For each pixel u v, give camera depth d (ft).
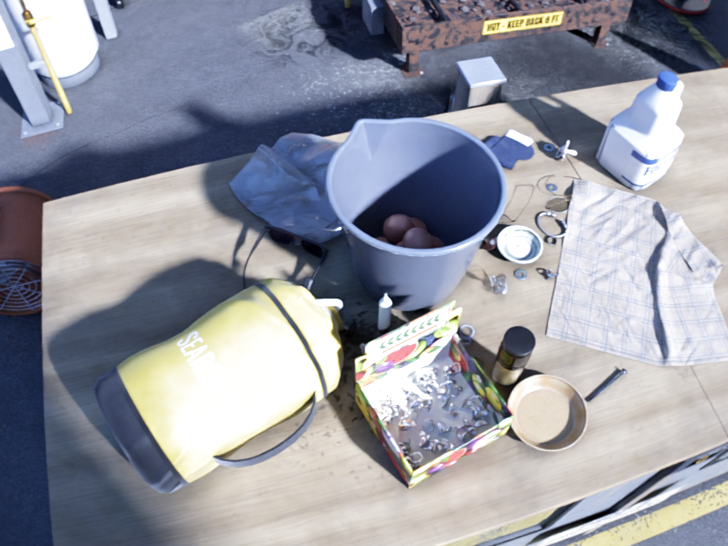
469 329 4.047
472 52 10.333
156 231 4.531
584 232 4.448
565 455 3.573
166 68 10.282
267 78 10.038
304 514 3.430
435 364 3.915
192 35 10.777
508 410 3.443
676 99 4.166
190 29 10.883
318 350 3.373
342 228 3.649
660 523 6.136
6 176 9.045
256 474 3.559
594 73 10.036
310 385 3.392
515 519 3.383
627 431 3.636
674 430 3.623
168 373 3.173
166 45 10.646
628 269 4.266
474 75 5.209
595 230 4.455
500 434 3.606
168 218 4.594
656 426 3.643
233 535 3.367
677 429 3.626
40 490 6.461
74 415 3.761
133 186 4.778
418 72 10.024
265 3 11.258
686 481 5.658
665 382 3.800
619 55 10.328
